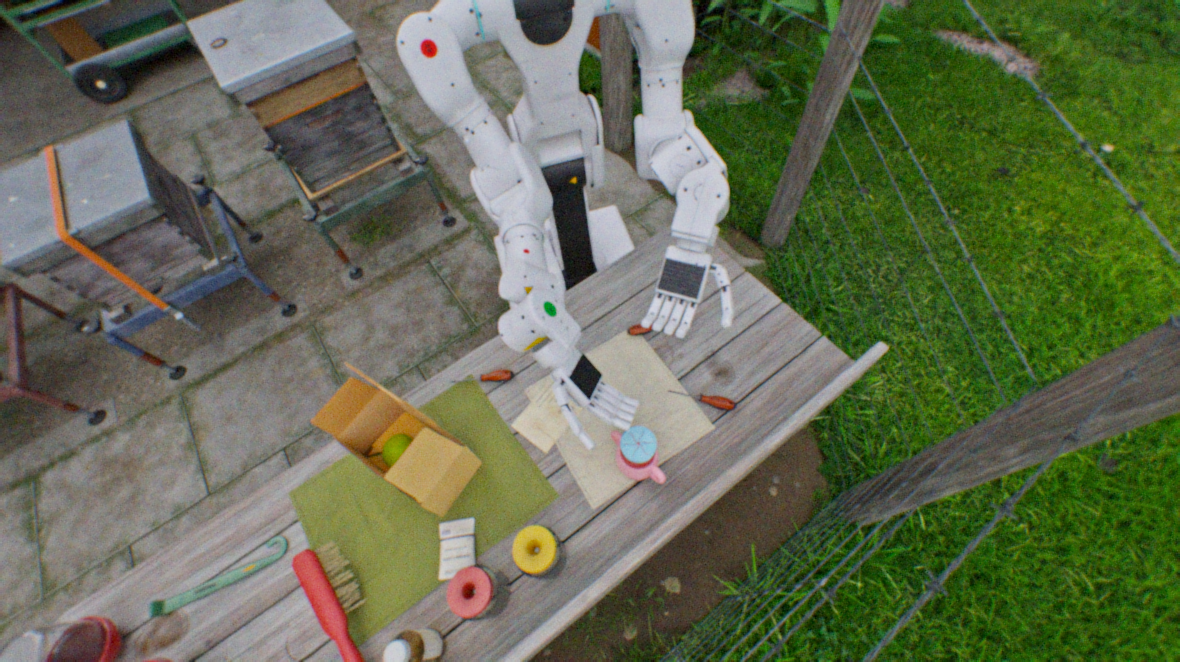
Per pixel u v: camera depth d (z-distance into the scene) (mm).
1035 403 851
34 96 3462
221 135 3035
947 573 465
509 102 2977
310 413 1988
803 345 1100
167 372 2141
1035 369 1809
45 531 1818
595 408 850
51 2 2849
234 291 2360
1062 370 1819
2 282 2002
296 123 1768
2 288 2014
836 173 2422
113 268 1689
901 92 2686
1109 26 2902
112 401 2085
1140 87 2605
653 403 1054
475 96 922
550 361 822
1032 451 883
